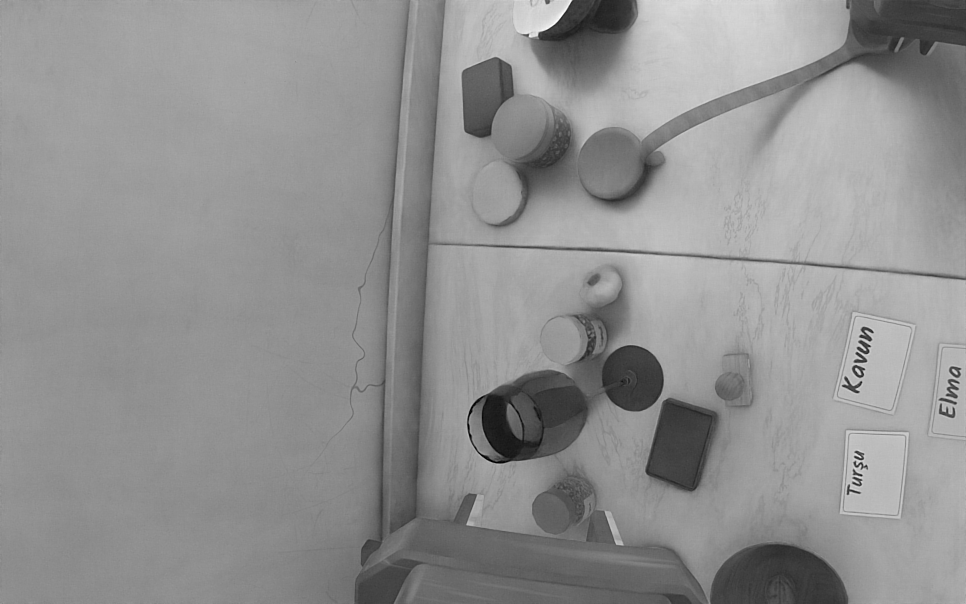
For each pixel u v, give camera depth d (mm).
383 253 716
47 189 382
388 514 751
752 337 471
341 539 708
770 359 460
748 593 463
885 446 385
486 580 141
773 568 449
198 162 496
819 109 413
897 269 379
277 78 551
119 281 448
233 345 555
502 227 666
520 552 154
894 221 378
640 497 553
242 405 571
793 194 437
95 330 433
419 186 723
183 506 519
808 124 422
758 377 468
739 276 477
